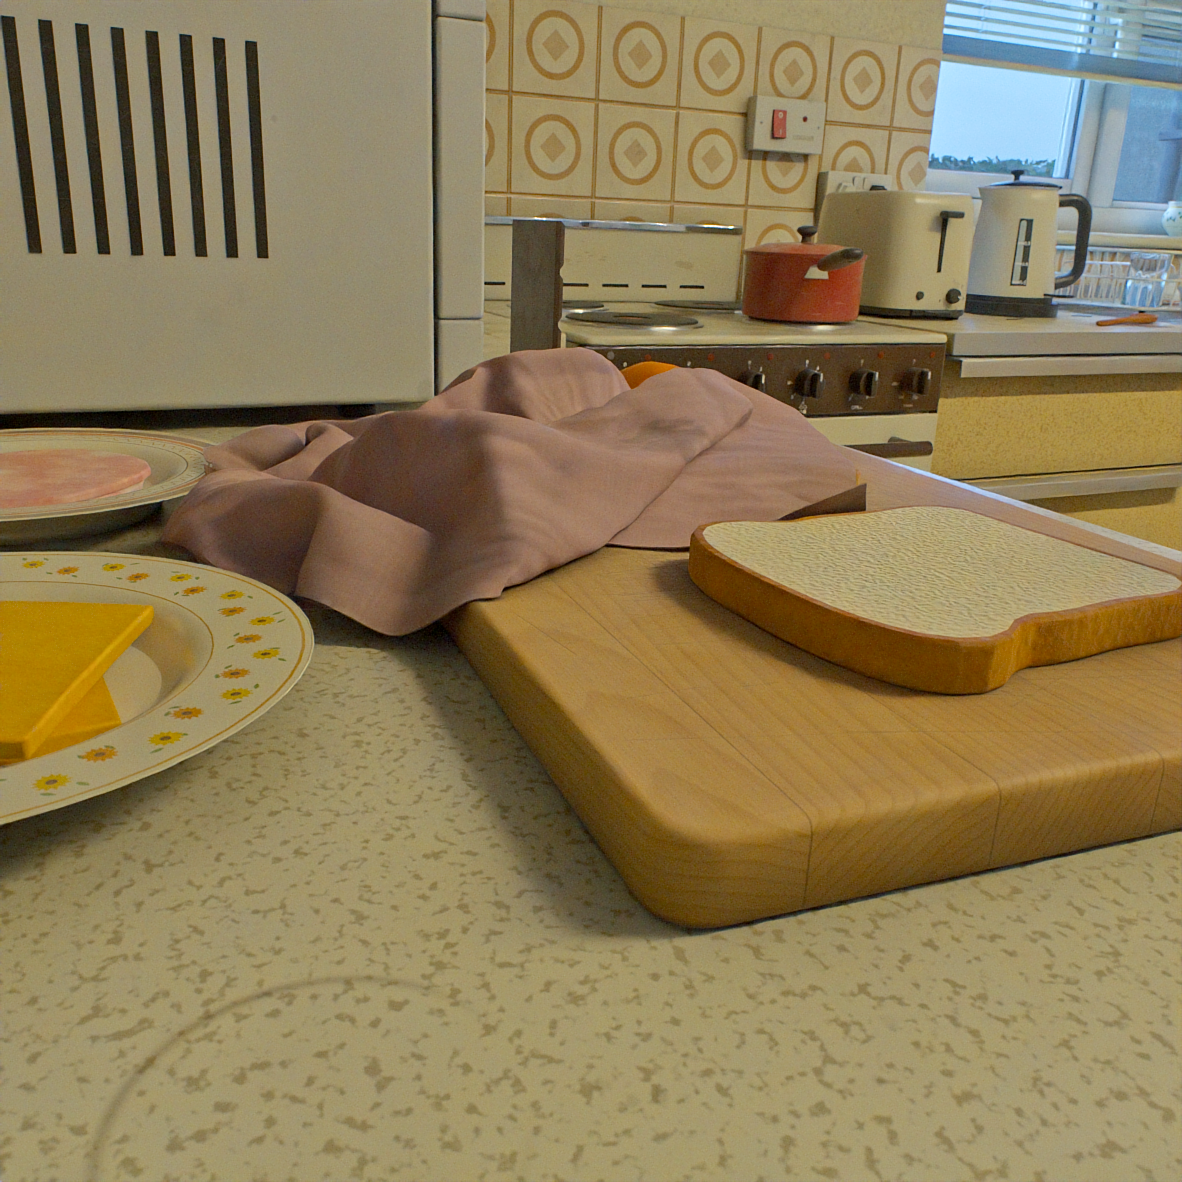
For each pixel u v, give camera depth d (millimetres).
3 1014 165
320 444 422
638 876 195
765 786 201
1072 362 1575
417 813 226
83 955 179
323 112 584
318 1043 162
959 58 2104
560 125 1771
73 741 230
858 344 1432
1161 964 188
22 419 622
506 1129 148
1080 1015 174
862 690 246
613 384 486
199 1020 165
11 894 194
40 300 557
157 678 269
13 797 192
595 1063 160
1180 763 223
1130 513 1776
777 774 206
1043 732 228
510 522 312
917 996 177
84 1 526
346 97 587
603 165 1821
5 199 537
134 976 174
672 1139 147
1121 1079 161
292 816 223
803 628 266
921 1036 168
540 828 222
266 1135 145
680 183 1888
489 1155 144
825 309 1482
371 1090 154
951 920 197
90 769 203
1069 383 1632
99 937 183
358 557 319
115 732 219
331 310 618
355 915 192
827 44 1922
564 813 228
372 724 265
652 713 230
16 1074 154
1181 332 1669
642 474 355
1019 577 290
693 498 374
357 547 320
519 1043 163
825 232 1813
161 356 588
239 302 596
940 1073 161
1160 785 222
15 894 194
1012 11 2140
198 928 187
